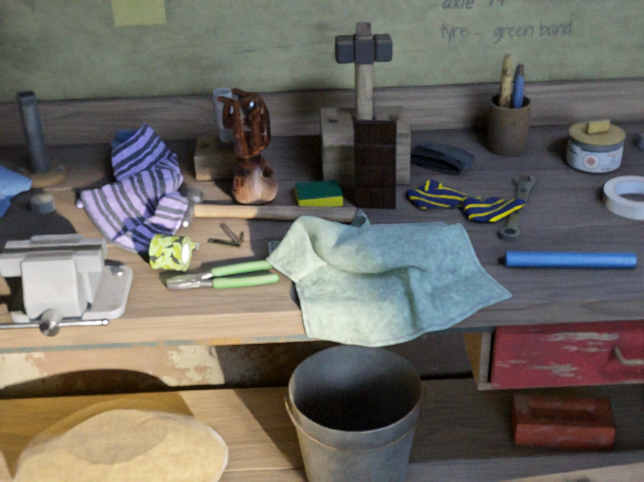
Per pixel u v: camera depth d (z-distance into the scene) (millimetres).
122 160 1724
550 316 1402
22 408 2191
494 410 2143
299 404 1926
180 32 1803
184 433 1923
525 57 1859
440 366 2273
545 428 2010
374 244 1426
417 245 1416
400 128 1662
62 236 1340
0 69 1828
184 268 1473
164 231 1573
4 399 2273
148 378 2256
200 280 1434
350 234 1478
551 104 1889
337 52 1608
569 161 1749
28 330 1377
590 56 1863
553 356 1483
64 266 1287
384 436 1759
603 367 1499
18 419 2159
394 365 1946
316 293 1409
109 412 1973
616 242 1521
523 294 1402
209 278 1461
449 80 1878
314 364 1948
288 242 1465
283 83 1868
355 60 1616
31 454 1894
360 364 1982
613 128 1744
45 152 1747
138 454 1864
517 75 1743
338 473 1822
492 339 1532
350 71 1860
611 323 1452
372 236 1435
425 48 1840
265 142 1628
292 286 1436
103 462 1847
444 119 1897
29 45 1805
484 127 1911
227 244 1542
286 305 1393
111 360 2223
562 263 1448
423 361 2263
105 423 1944
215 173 1739
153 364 2234
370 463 1798
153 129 1883
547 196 1659
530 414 2039
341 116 1713
